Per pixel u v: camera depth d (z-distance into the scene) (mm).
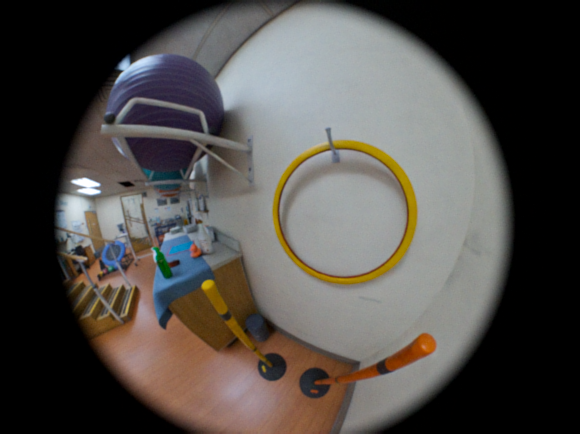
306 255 370
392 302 208
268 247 476
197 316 364
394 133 133
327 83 161
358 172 219
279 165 344
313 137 254
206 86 172
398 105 93
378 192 203
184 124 213
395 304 201
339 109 184
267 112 306
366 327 271
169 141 216
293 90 222
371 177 204
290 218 372
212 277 459
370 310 258
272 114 298
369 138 175
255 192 442
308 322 463
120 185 1393
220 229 773
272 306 626
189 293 354
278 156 337
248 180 420
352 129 190
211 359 369
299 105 237
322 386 222
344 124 196
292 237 387
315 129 243
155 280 271
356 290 283
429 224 132
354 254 272
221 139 276
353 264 278
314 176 289
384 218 206
